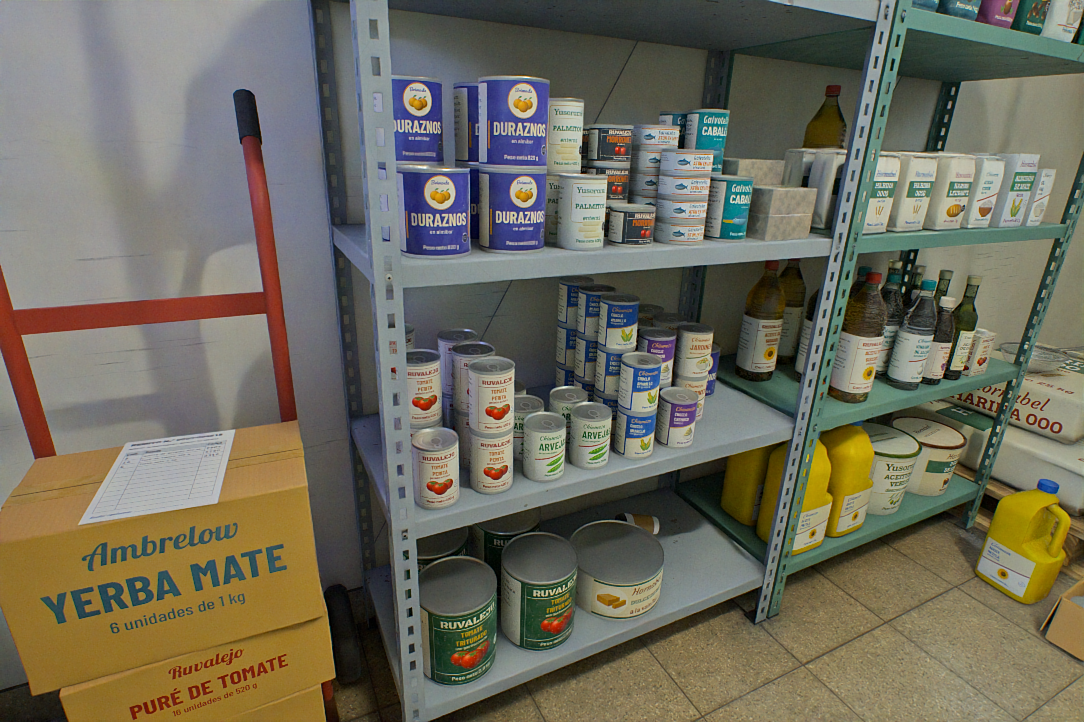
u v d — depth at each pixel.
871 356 1.326
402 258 0.790
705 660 1.331
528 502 0.982
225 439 0.887
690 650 1.357
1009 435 1.810
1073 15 1.261
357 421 1.204
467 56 1.103
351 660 1.163
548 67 1.180
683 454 1.119
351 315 1.158
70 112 0.874
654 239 1.009
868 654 1.360
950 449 1.661
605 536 1.347
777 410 1.347
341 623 1.171
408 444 0.839
